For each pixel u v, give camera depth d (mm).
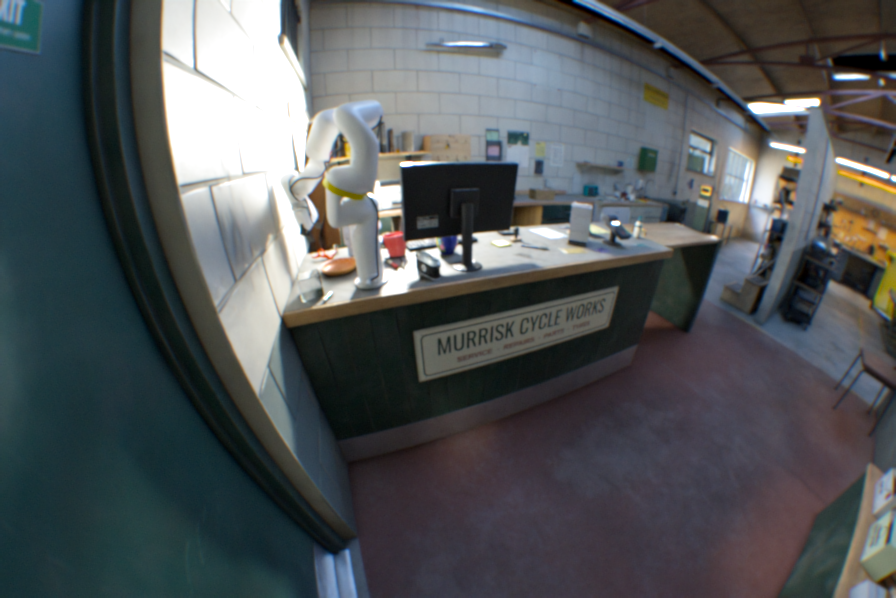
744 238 6238
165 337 353
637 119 3373
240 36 472
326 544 813
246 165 620
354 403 1134
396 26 2007
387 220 2385
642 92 3184
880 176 2034
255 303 623
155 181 291
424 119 2556
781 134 4276
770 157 4819
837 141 2857
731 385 1584
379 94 2294
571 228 1356
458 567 874
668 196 4327
